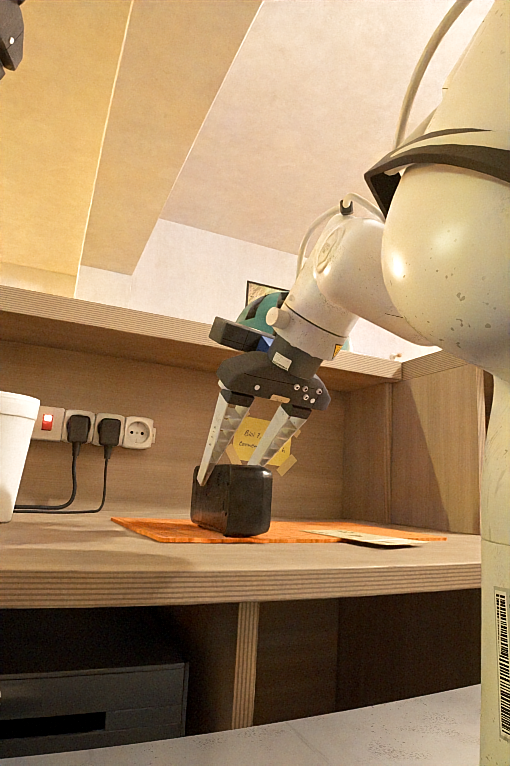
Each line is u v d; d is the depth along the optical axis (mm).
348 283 363
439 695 397
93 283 3554
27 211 3088
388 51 2484
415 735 327
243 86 2793
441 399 844
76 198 2918
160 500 887
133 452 881
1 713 305
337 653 980
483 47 155
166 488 895
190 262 4386
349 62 2575
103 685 334
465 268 144
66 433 801
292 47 2505
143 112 2001
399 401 948
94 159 2539
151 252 4247
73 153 2494
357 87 2744
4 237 3454
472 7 2190
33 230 3336
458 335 154
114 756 281
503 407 231
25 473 801
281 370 487
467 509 758
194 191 3890
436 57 2494
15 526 492
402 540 542
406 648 804
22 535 429
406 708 371
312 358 481
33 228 3307
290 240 4595
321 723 341
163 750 292
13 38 429
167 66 1758
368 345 5075
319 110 2946
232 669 359
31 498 798
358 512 985
